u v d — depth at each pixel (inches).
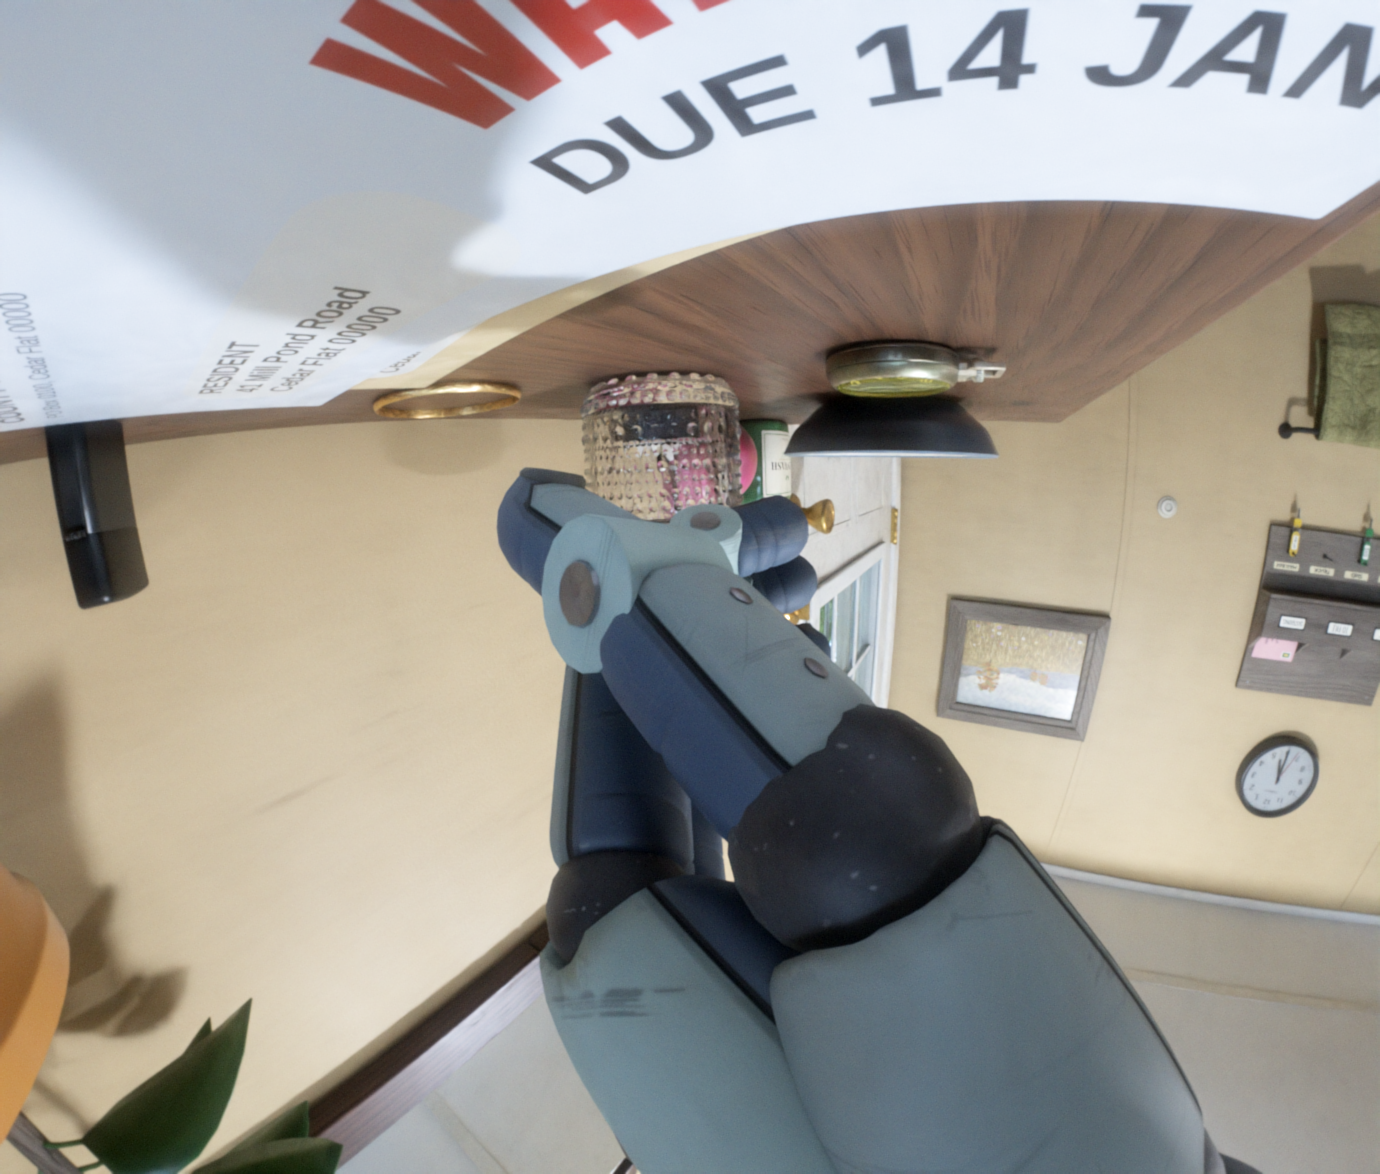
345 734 9.03
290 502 7.66
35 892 2.41
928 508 54.50
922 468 53.68
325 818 8.59
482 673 12.15
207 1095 3.33
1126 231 2.05
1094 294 3.15
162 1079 3.39
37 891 2.45
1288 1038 21.66
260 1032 6.65
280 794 7.75
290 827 7.90
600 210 2.07
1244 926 35.54
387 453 9.28
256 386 3.71
